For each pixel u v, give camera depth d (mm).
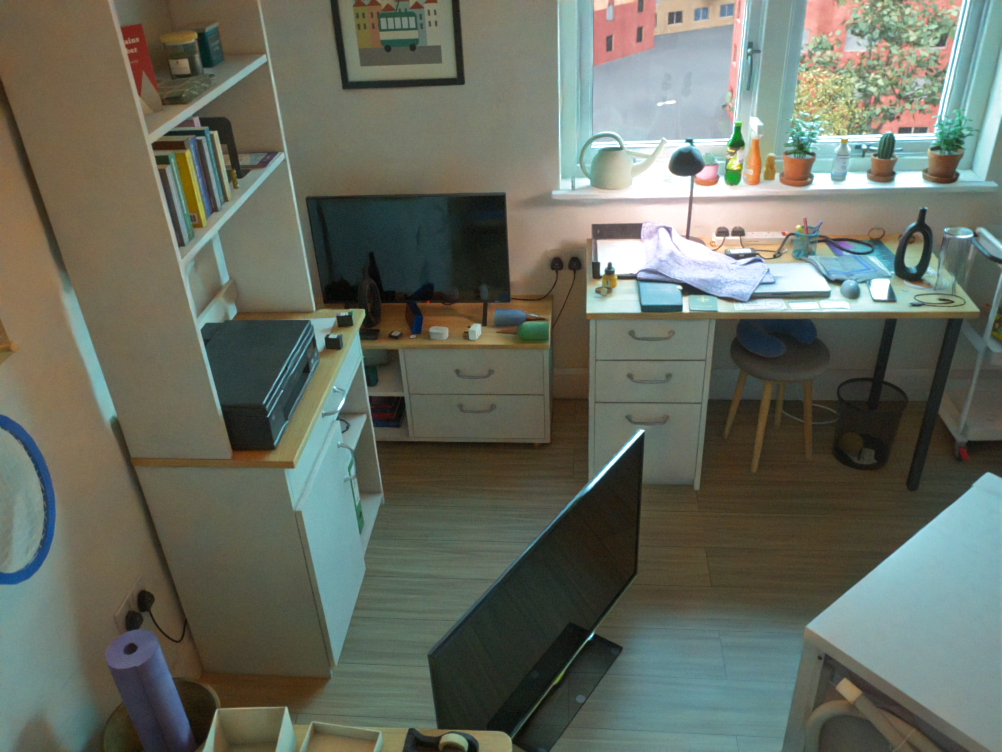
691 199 3107
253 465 2123
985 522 1682
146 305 1911
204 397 2032
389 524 3094
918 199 3129
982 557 1604
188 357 1975
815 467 3228
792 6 2972
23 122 1712
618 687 2452
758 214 3218
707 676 2466
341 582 2562
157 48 2264
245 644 2494
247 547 2282
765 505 3065
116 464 2138
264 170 2362
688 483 3182
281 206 2590
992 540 1640
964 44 2997
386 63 3046
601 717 2372
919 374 3490
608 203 3253
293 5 2987
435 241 3181
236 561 2315
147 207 1784
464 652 1932
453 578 2850
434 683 1866
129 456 2199
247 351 2286
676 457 3088
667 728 2332
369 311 3416
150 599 2239
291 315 2764
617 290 2915
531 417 3309
